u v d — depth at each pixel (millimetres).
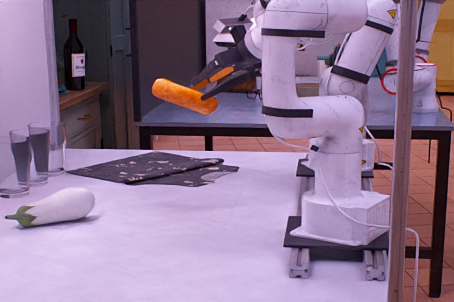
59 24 3368
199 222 1602
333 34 1435
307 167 1940
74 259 1389
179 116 3086
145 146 3003
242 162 2149
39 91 2215
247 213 1664
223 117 3055
